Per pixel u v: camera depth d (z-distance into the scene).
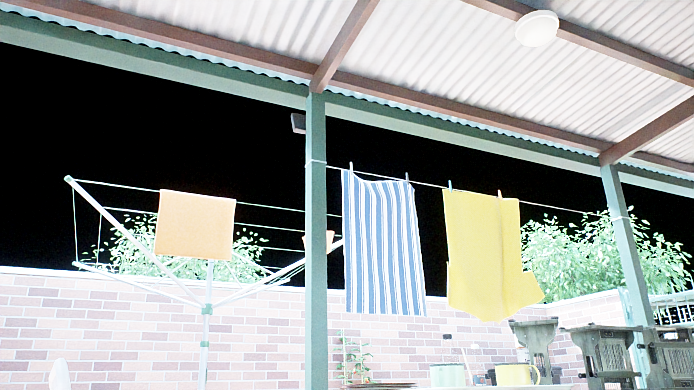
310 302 2.166
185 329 4.651
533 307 6.596
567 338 6.329
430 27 2.499
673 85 3.073
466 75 2.845
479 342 6.046
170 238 2.578
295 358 5.005
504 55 2.716
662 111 3.300
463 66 2.773
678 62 2.869
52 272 4.326
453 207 2.744
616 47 2.633
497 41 2.628
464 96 2.998
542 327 1.464
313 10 2.355
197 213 2.690
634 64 2.737
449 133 3.148
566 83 2.974
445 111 2.977
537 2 2.416
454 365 1.189
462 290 2.582
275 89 2.664
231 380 4.673
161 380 4.420
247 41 2.495
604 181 3.468
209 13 2.312
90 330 4.314
